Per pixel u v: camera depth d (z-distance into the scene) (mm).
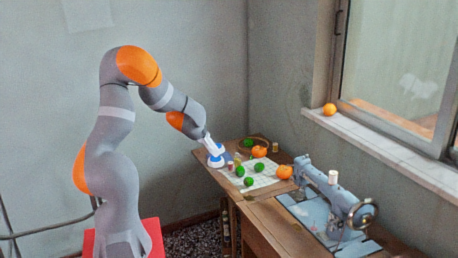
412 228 1511
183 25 2213
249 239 1811
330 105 1846
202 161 2152
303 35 1858
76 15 1999
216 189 2804
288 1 1904
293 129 2137
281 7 1970
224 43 2346
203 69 2371
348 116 1832
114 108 1407
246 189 1885
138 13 2100
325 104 1963
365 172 1683
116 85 1469
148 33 2164
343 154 1792
